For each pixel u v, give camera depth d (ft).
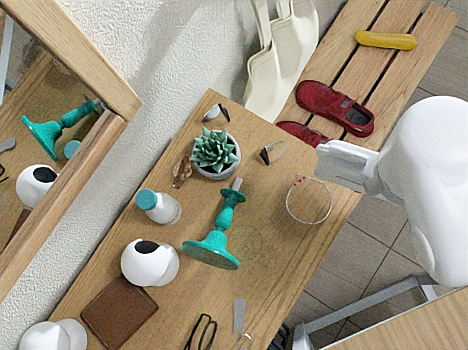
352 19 4.659
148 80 2.340
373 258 5.523
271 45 3.006
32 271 2.370
